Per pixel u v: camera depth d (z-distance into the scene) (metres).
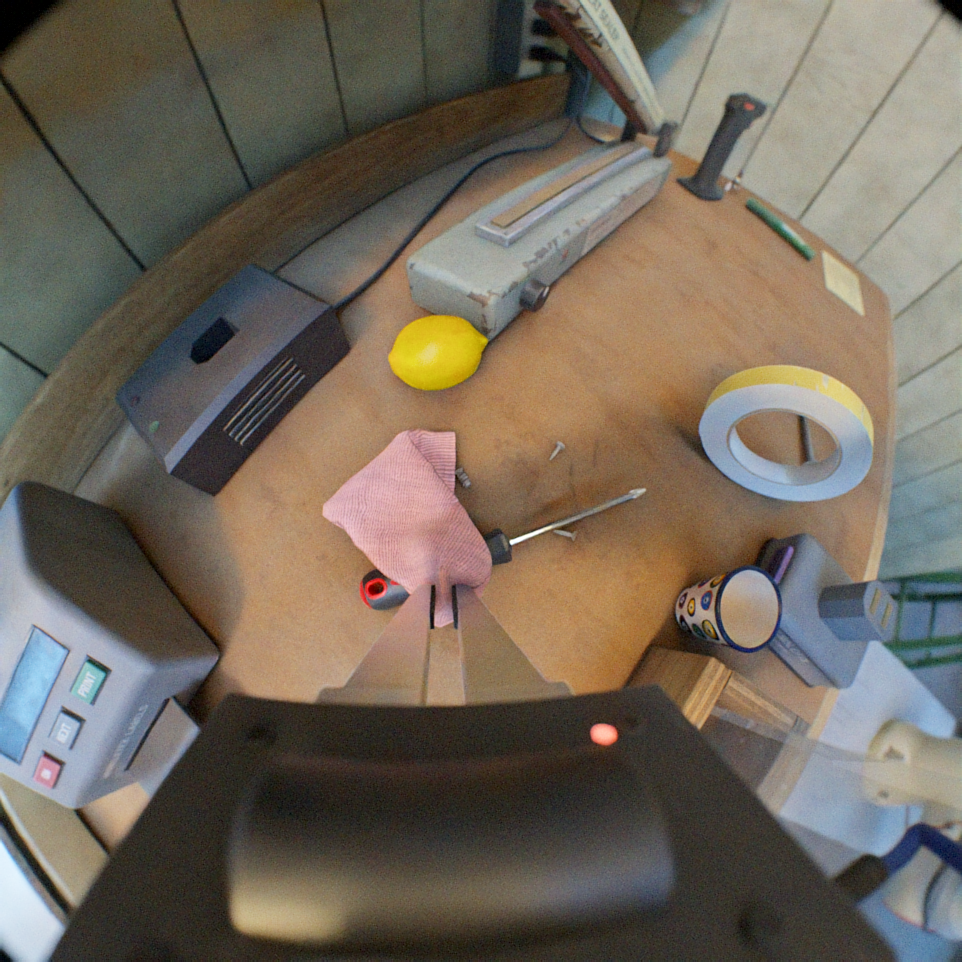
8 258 0.109
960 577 0.692
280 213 0.265
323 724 0.063
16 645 0.093
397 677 0.099
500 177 0.373
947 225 0.260
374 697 0.085
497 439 0.264
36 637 0.100
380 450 0.257
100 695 0.120
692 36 0.286
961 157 0.170
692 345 0.304
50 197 0.111
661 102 0.420
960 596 0.776
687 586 0.240
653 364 0.293
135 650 0.135
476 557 0.179
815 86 0.249
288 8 0.131
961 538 0.599
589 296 0.312
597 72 0.170
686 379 0.291
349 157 0.274
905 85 0.156
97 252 0.173
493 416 0.269
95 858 0.124
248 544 0.232
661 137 0.299
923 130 0.187
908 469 0.636
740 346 0.310
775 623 0.178
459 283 0.236
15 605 0.095
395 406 0.267
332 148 0.257
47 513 0.139
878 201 0.324
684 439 0.273
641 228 0.356
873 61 0.160
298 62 0.182
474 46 0.285
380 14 0.185
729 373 0.298
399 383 0.273
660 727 0.064
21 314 0.141
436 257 0.241
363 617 0.224
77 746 0.109
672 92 0.393
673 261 0.341
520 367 0.283
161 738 0.154
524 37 0.277
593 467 0.262
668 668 0.185
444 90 0.321
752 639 0.183
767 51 0.246
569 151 0.412
